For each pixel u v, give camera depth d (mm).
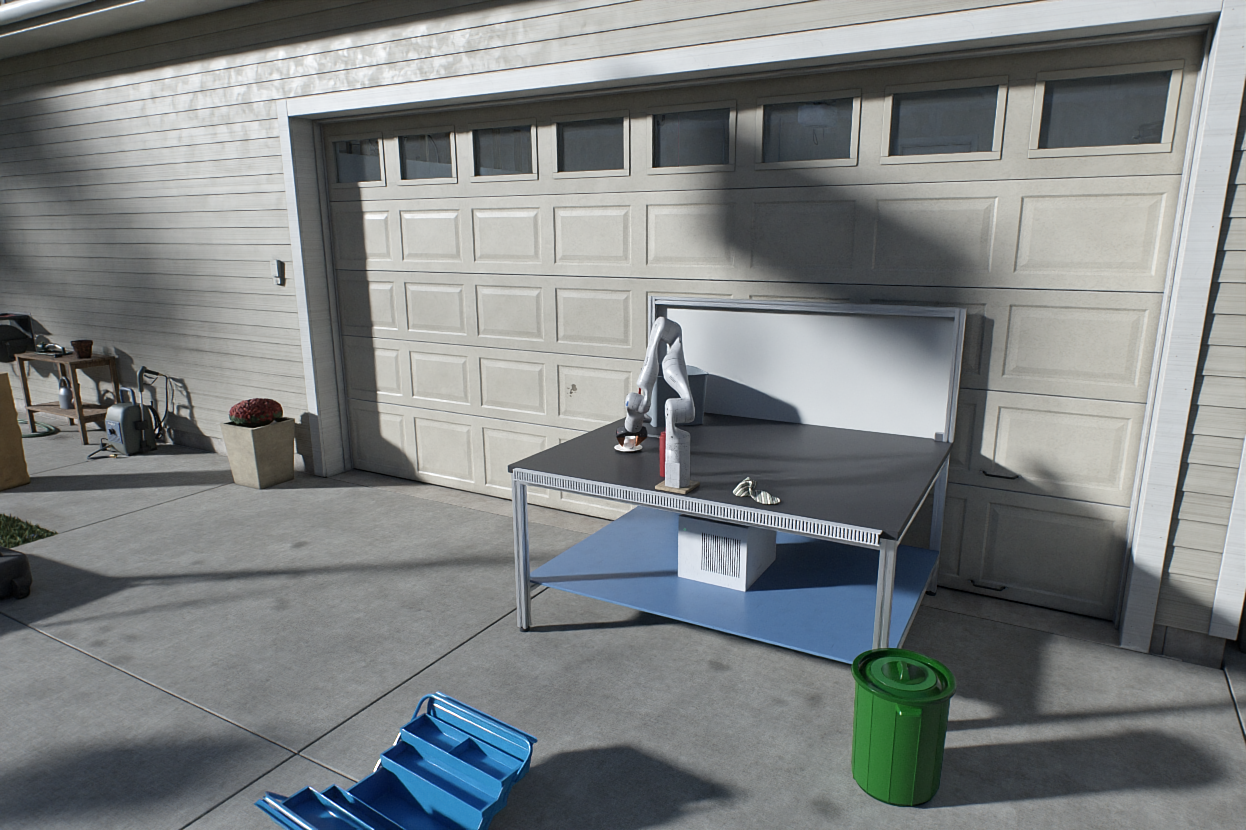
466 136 4695
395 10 4475
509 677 3100
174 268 6023
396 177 5033
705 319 4113
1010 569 3676
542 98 4326
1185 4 2751
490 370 4983
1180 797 2431
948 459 3625
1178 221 3038
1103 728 2769
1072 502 3484
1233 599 3059
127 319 6493
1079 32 2991
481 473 5204
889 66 3483
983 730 2760
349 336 5556
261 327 5661
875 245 3676
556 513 4910
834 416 3885
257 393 5840
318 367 5477
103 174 6231
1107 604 3502
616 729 2773
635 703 2926
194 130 5572
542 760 2612
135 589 3880
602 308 4477
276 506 5054
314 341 5424
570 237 4485
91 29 5653
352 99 4748
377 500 5161
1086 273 3280
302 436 5681
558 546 4394
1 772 2563
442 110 4735
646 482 3045
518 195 4606
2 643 3372
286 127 5076
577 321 4580
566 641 3372
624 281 4368
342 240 5391
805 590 3314
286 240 5330
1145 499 3126
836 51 3346
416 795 2379
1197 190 2842
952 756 2624
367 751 2660
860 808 2389
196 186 5687
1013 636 3400
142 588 3891
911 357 3648
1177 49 2981
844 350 3793
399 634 3436
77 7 5243
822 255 3802
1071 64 3154
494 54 4214
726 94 3869
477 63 4277
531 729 2775
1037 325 3409
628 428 3307
